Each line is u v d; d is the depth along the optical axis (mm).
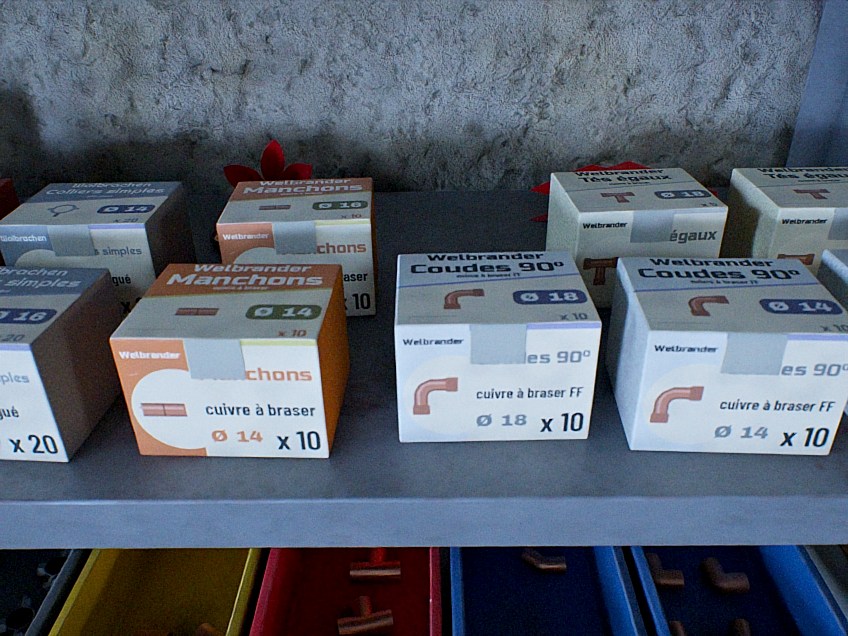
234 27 591
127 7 583
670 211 422
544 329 312
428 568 671
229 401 320
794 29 592
